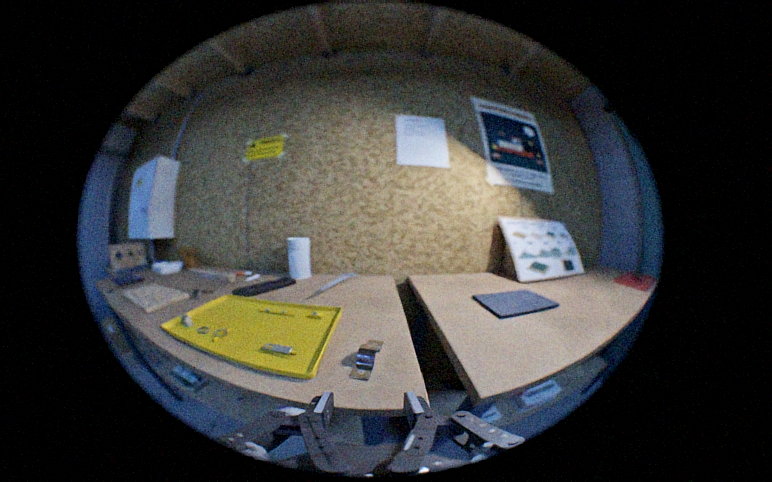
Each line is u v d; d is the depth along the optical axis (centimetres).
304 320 32.7
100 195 47.0
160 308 24.7
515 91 59.6
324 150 68.2
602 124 36.5
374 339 27.3
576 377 28.5
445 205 68.6
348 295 48.8
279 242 72.3
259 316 32.2
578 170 62.5
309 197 70.2
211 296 38.7
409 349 24.1
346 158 68.3
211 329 23.5
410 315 73.1
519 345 20.2
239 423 32.1
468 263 70.3
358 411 12.2
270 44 43.6
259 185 70.5
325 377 17.4
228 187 71.2
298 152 68.6
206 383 39.9
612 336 10.5
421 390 14.8
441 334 29.0
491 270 70.1
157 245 76.5
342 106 65.9
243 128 68.2
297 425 5.0
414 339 66.7
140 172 53.9
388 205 69.4
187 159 70.6
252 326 27.7
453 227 69.2
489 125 63.7
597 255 66.3
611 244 57.1
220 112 67.3
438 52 58.6
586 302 26.6
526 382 11.7
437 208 68.8
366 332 29.7
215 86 65.0
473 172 66.8
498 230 68.5
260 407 37.3
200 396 30.0
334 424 35.2
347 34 46.0
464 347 23.0
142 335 13.8
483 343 23.1
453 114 64.3
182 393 34.3
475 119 64.0
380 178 68.6
